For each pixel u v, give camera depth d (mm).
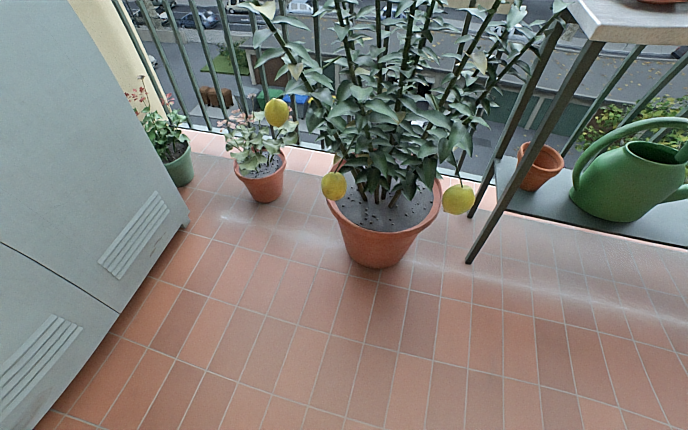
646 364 822
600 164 720
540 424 733
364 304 947
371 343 872
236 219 1149
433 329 895
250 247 1073
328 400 776
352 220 826
